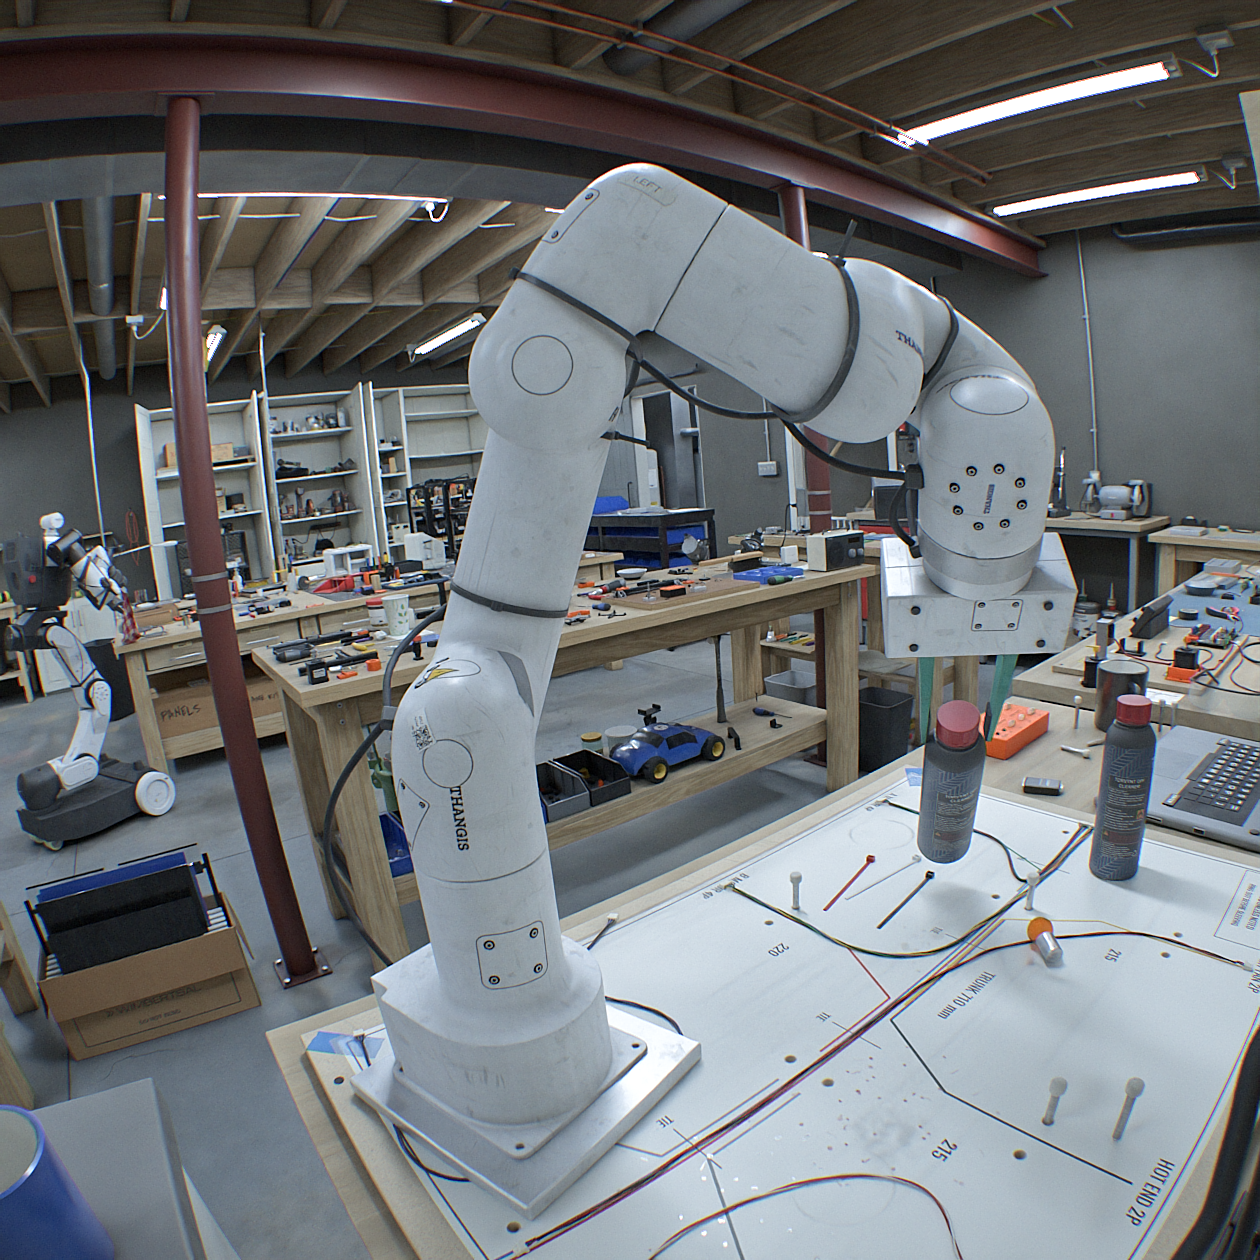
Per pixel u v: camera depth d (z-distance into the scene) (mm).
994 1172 352
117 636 3557
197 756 3910
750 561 2804
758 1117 430
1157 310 3548
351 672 1708
